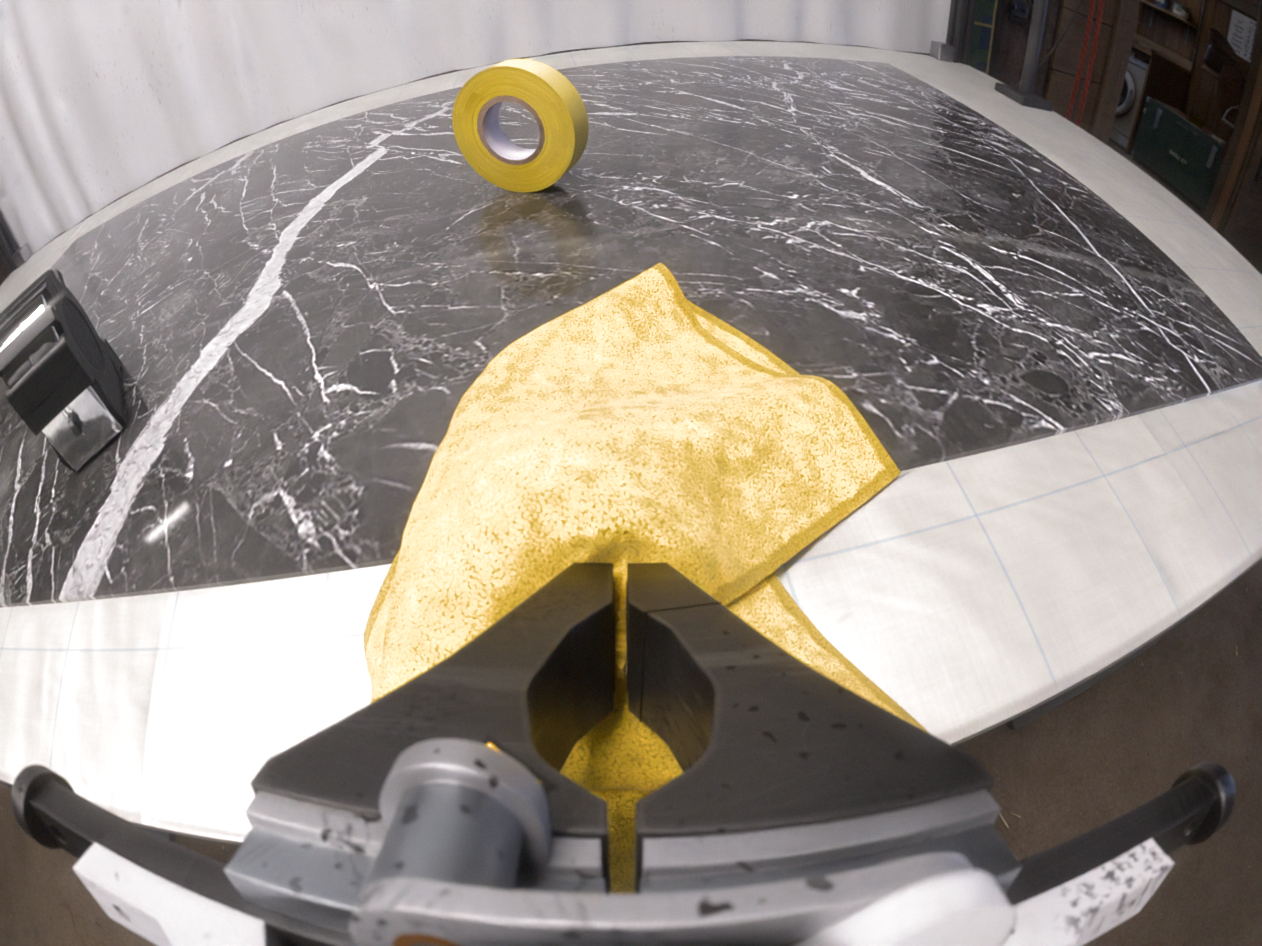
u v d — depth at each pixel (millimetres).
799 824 51
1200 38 1852
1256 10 1161
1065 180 350
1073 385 202
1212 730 659
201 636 155
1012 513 169
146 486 195
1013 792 709
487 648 88
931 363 212
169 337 269
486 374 187
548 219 297
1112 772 681
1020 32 894
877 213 292
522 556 125
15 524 184
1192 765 631
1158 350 216
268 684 145
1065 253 272
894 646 146
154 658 148
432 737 64
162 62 456
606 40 621
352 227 320
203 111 539
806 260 260
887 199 304
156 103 503
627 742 122
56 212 533
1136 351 215
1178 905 458
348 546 173
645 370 204
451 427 170
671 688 98
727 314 235
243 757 130
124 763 122
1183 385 200
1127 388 199
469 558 126
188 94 508
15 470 211
